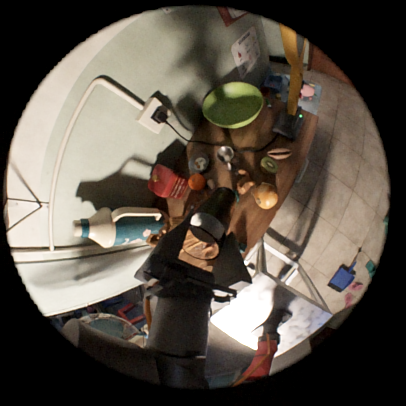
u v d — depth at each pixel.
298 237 0.881
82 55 0.101
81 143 0.234
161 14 0.116
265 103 0.393
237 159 0.426
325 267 0.704
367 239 0.500
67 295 0.365
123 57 0.171
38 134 0.130
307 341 0.413
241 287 0.125
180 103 0.393
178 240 0.115
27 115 0.085
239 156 0.429
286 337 0.271
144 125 0.330
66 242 0.300
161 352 0.052
